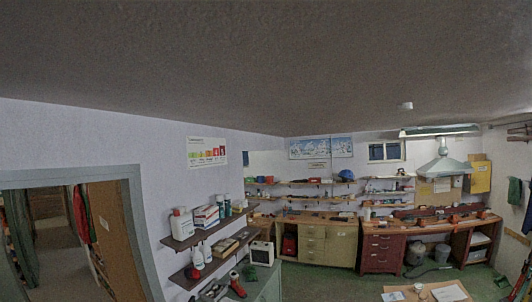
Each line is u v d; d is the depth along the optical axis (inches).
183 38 12.53
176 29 11.23
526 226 26.53
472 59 12.27
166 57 14.93
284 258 111.85
